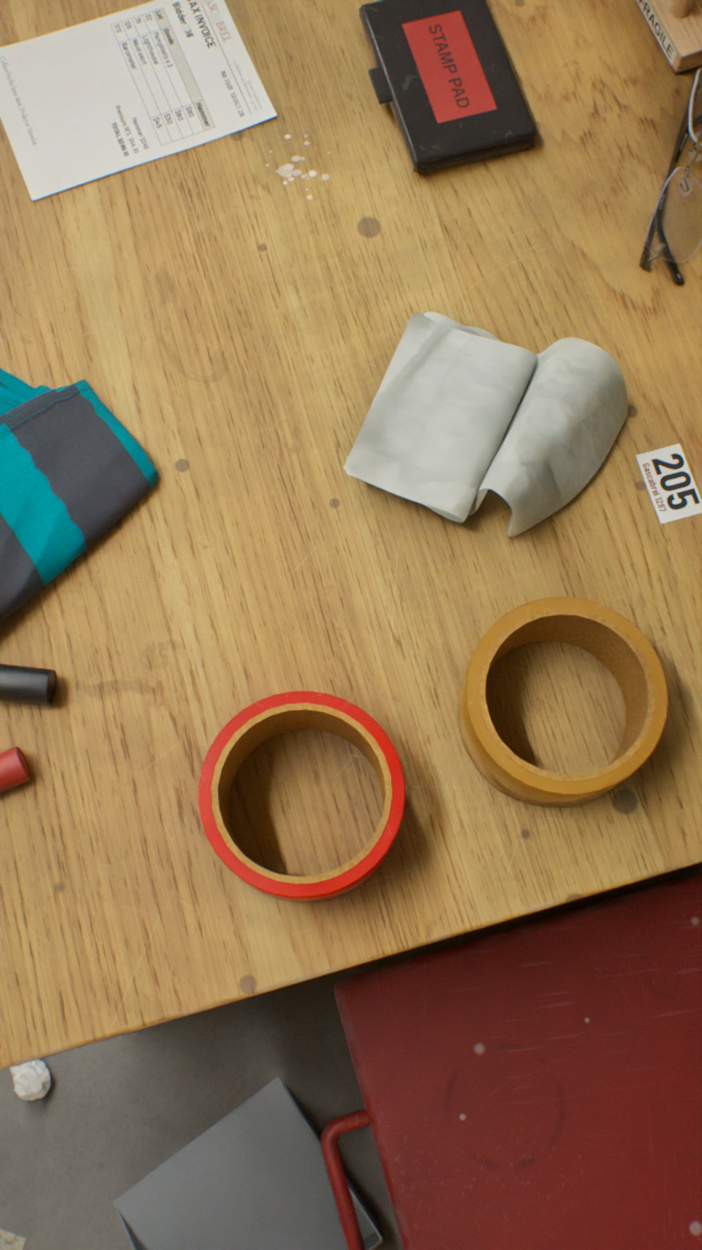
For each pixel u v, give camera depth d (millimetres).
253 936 584
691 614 627
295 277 677
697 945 902
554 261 680
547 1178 860
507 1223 852
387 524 639
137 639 623
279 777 604
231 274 678
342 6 725
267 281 676
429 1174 860
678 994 893
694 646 623
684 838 597
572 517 641
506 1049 882
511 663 620
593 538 638
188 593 629
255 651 621
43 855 594
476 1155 864
